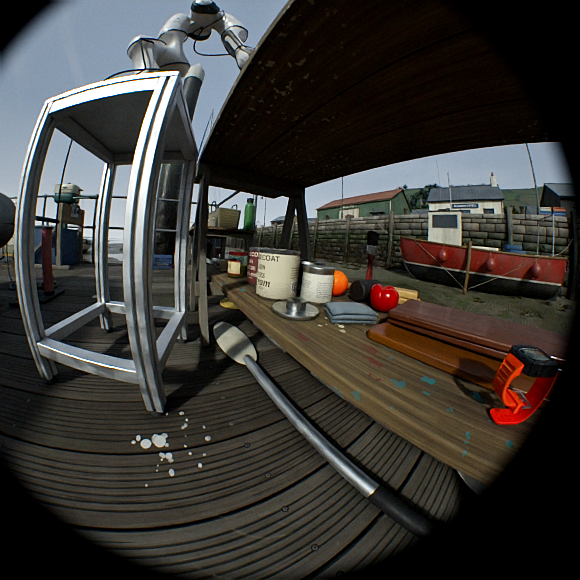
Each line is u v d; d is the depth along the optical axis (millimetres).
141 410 282
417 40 84
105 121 313
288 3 101
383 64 162
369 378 142
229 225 1443
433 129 262
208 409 336
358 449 211
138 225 248
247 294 462
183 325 616
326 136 456
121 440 188
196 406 339
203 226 668
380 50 136
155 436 227
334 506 104
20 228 185
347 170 661
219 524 83
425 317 193
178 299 605
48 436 103
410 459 143
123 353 474
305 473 180
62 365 302
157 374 295
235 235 1397
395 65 152
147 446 198
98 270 538
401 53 123
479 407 51
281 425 303
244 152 624
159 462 173
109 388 310
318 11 102
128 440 195
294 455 222
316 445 228
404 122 290
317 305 396
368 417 291
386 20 78
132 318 257
